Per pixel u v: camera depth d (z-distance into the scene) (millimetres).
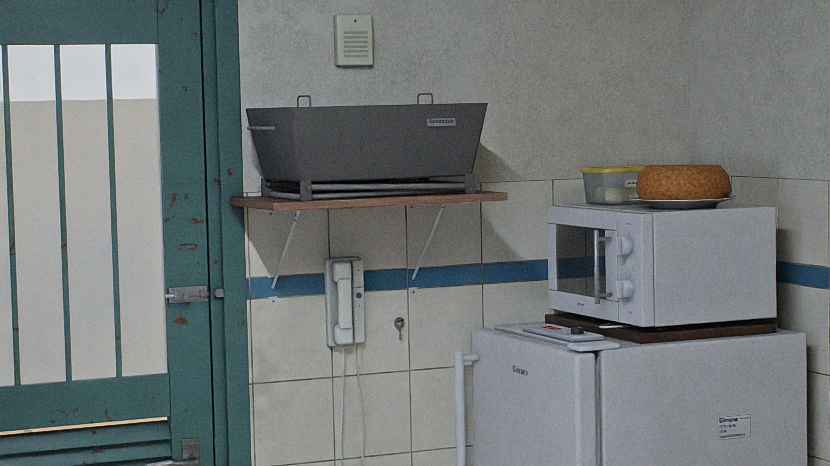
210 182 4236
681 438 4097
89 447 4185
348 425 4400
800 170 4291
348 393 4396
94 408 4158
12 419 4086
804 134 4270
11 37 4038
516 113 4535
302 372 4346
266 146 4154
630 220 4123
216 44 4214
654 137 4693
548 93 4566
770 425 4189
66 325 4124
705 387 4115
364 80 4371
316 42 4318
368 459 4426
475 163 4498
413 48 4416
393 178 4099
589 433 4004
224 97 4227
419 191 4142
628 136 4663
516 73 4528
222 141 4231
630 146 4667
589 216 4299
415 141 4095
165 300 4223
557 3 4562
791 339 4198
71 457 4158
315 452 4371
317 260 4346
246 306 4277
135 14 4145
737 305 4189
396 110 4058
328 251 4356
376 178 4079
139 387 4197
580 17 4590
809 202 4259
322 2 4318
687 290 4134
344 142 4025
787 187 4337
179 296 4205
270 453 4326
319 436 4372
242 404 4286
